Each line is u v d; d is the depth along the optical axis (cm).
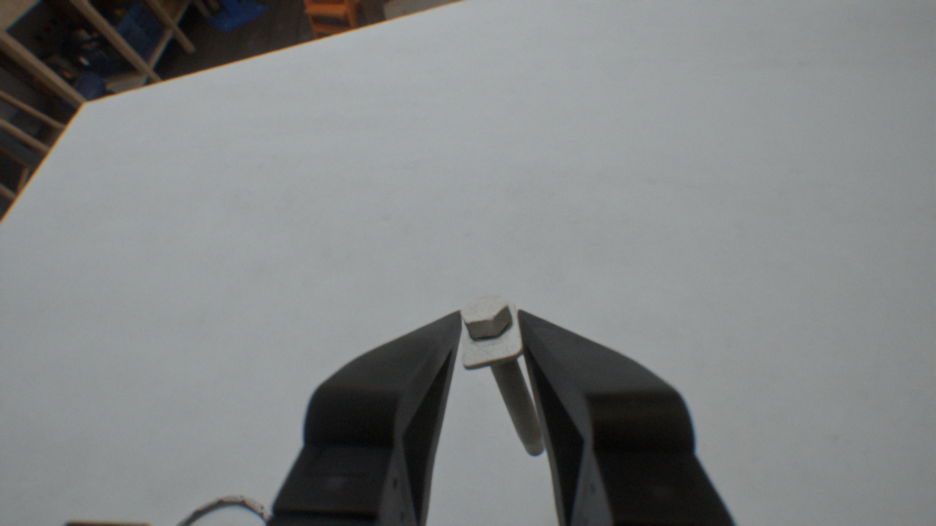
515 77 40.6
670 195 28.7
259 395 25.2
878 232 24.4
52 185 43.9
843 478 17.9
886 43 34.0
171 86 53.1
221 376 26.4
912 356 20.2
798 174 27.8
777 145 29.6
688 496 5.8
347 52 50.0
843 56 34.0
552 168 32.2
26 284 35.1
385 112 40.9
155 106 50.6
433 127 38.1
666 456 6.4
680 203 28.1
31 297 34.0
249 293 30.1
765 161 29.0
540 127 35.4
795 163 28.4
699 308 23.6
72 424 26.3
